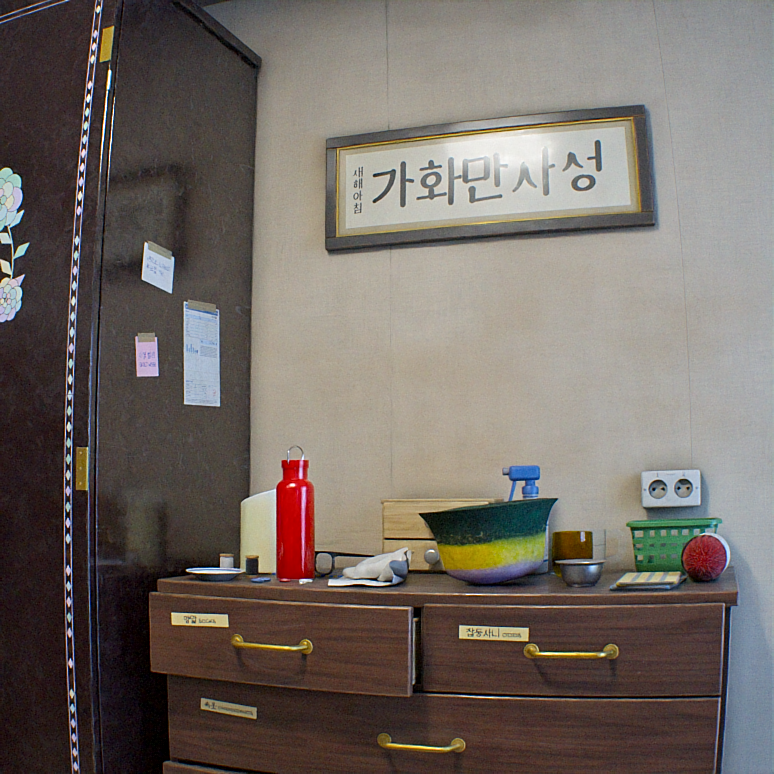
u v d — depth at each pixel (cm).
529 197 202.6
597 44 201.9
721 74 190.5
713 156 189.6
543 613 145.6
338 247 217.3
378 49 222.1
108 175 173.3
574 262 198.8
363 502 210.1
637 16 199.0
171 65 194.8
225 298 213.8
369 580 172.3
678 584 150.2
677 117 193.4
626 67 198.9
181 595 163.8
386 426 210.2
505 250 204.8
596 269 196.8
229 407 213.1
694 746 133.5
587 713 140.7
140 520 178.0
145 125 185.3
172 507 188.9
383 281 214.5
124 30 178.2
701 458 184.0
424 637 152.4
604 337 194.6
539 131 203.4
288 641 155.2
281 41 232.7
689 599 138.0
